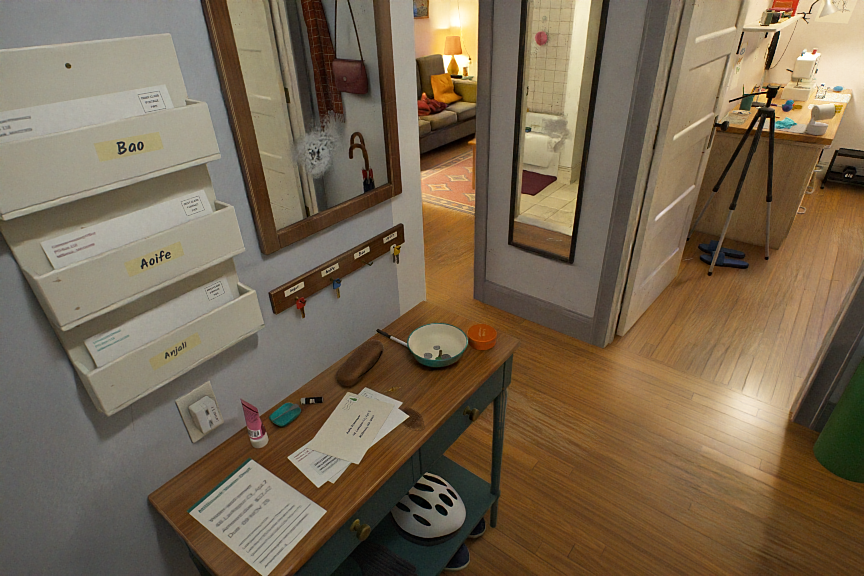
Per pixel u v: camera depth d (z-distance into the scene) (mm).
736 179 3285
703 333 2583
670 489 1815
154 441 917
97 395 747
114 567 933
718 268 3136
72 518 839
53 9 617
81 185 646
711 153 3310
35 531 798
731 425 2060
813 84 3769
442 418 1077
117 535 917
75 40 644
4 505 749
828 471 1860
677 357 2430
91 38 656
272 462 989
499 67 2205
